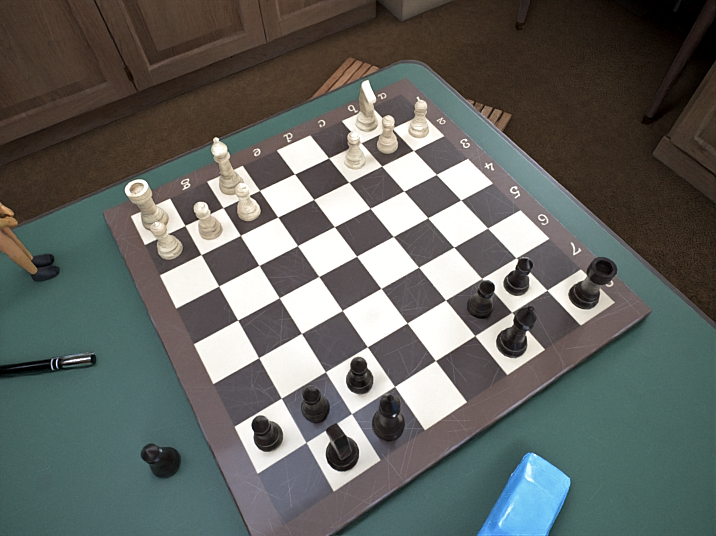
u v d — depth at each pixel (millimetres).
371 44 1836
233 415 412
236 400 418
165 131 1623
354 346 441
